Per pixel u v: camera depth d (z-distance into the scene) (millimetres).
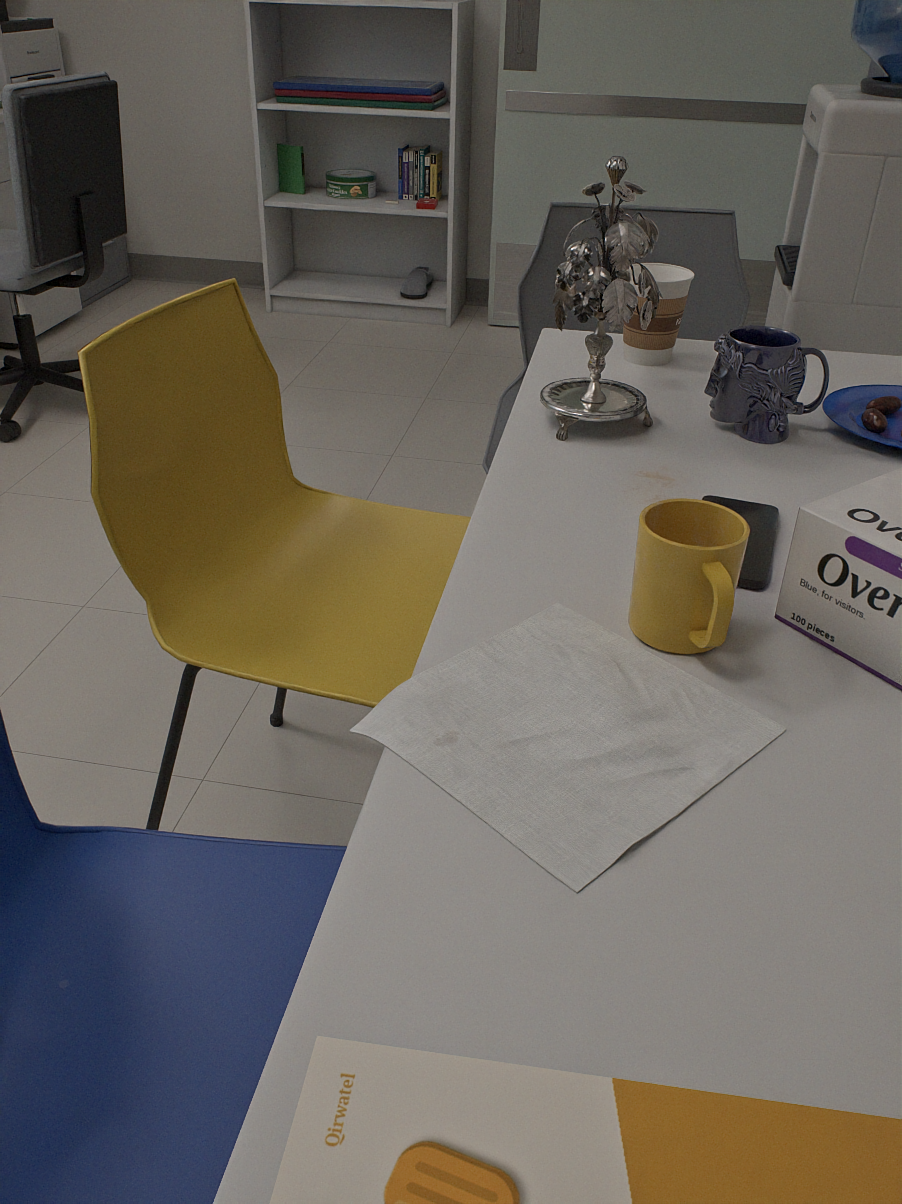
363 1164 438
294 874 921
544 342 1396
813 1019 508
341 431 2968
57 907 888
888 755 679
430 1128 452
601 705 704
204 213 4097
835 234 1865
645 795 638
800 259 1902
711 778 654
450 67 3636
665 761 662
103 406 1150
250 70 3483
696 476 1042
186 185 4052
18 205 2523
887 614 730
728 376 1097
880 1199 430
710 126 3359
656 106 3355
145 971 852
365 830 610
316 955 533
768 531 924
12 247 2855
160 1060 789
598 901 568
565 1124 455
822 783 654
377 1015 504
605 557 896
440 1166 438
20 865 887
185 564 1320
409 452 2854
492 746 676
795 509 984
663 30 3243
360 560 1439
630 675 741
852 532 734
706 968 532
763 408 1100
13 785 889
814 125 1884
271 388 1468
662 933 550
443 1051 488
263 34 3528
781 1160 443
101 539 2394
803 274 1911
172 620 1247
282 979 845
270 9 3562
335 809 1656
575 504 982
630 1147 447
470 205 3889
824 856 601
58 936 870
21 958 847
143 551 1238
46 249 2604
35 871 895
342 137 3828
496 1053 488
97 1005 827
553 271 1892
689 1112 461
